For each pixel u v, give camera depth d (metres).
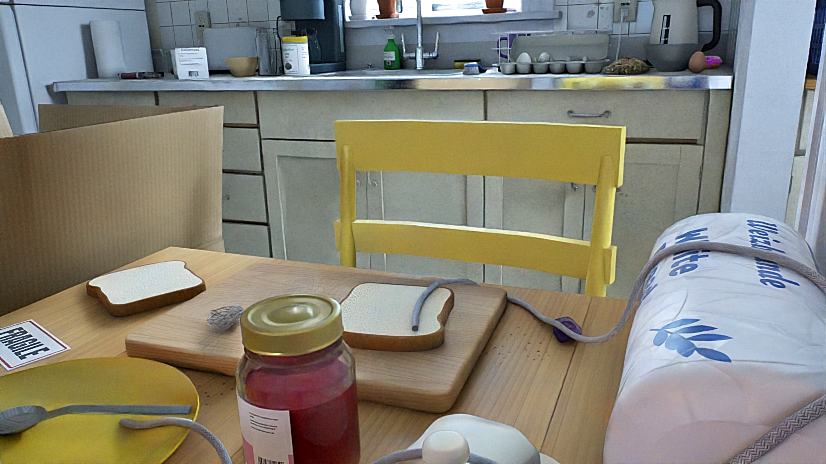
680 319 0.314
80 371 0.493
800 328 0.290
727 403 0.252
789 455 0.246
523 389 0.476
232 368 0.504
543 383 0.484
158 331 0.554
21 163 0.675
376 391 0.460
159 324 0.568
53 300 0.679
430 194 2.024
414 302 0.565
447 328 0.541
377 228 0.889
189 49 2.240
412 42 2.510
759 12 1.438
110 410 0.426
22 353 0.558
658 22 1.980
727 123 1.634
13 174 0.669
